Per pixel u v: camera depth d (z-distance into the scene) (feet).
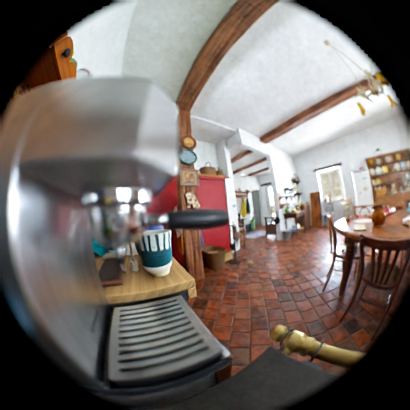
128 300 0.503
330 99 3.852
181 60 3.235
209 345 0.263
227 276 5.680
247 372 0.177
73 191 0.263
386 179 3.630
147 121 0.198
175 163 0.288
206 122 7.951
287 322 2.023
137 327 0.325
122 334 0.263
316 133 8.483
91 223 0.247
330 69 1.905
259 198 20.887
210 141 10.720
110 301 0.448
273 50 2.349
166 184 0.375
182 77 4.231
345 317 1.028
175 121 0.300
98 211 0.232
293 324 1.860
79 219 0.344
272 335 0.375
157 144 0.227
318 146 10.937
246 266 6.498
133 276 0.730
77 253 0.287
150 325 0.353
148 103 0.196
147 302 0.549
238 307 3.279
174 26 1.470
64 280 0.168
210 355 0.218
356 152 6.681
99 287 0.388
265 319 2.433
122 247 0.309
